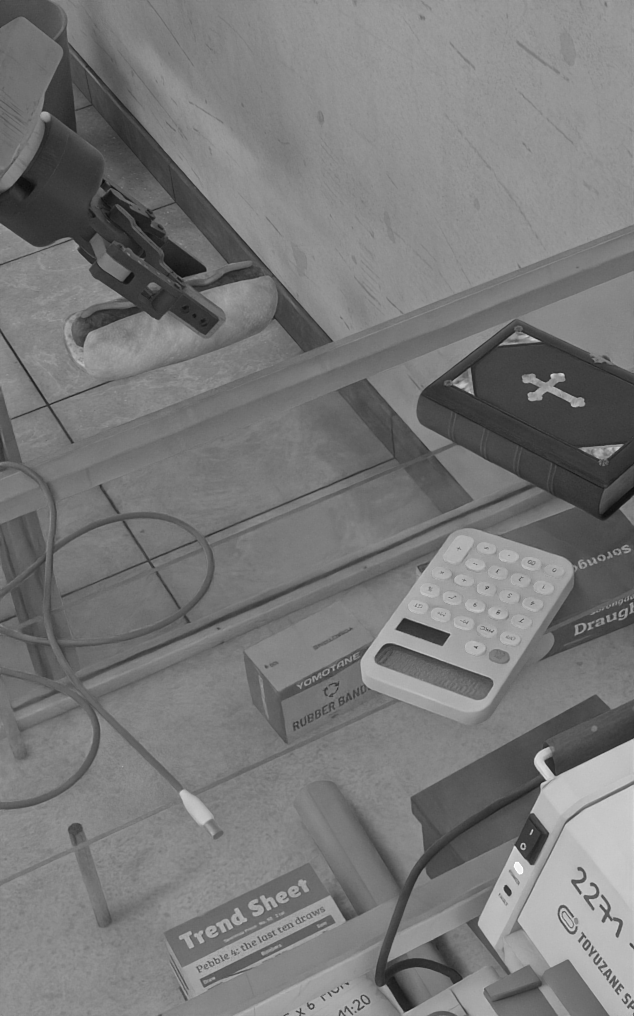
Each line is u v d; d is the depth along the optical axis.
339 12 2.172
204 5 2.617
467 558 1.296
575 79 1.714
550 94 1.770
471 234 2.071
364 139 2.256
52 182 1.110
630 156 1.676
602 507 1.324
